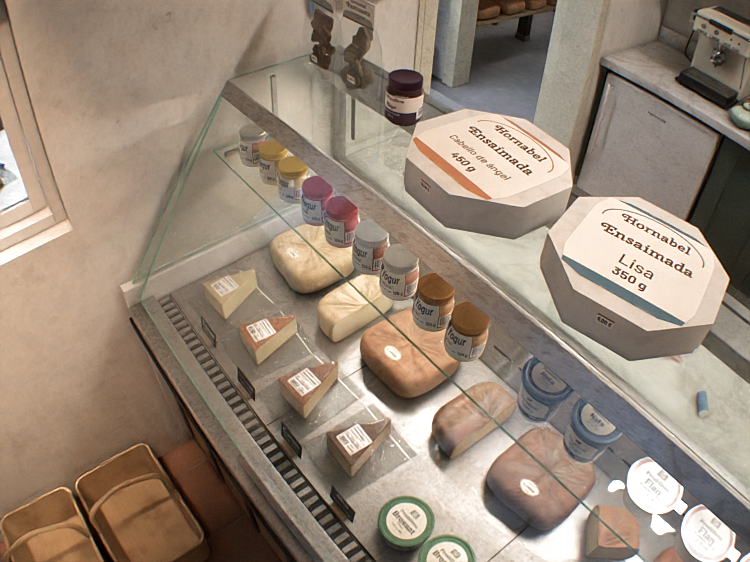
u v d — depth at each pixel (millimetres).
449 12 3467
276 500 1015
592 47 2104
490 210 821
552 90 2371
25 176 1108
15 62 922
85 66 992
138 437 1736
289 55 1294
